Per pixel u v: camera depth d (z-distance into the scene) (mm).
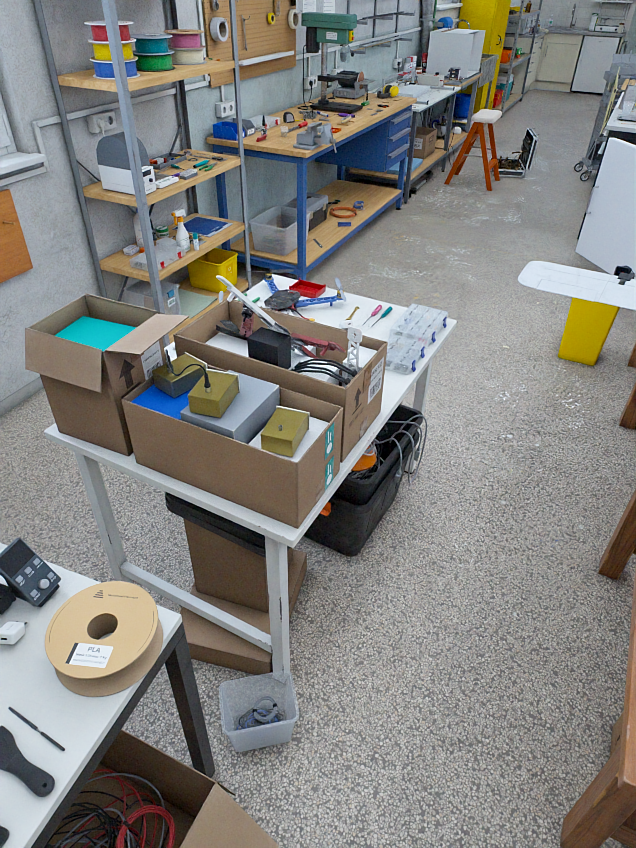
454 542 2299
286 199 4812
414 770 1650
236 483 1367
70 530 2314
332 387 1407
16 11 2380
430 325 2038
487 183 5813
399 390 1801
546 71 10342
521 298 3981
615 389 3147
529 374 3247
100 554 2224
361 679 1856
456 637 1976
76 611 1102
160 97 3228
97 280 3197
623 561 2109
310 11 4328
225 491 1405
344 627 1999
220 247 4159
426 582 2149
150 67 2720
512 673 1880
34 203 2709
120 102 2495
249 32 3726
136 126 3132
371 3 5173
